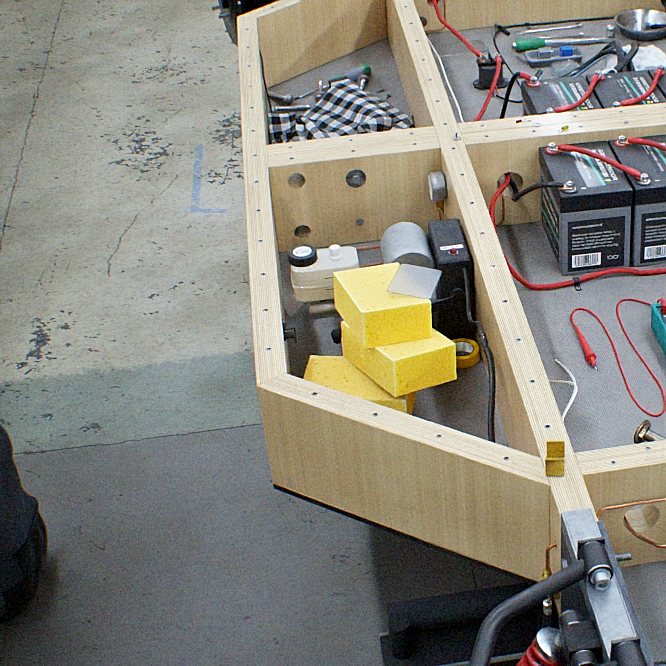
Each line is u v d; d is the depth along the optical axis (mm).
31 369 3265
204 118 4360
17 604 2550
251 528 2808
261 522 2823
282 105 3110
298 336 2367
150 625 2582
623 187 2438
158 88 4562
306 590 2663
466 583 2678
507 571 1905
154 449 3016
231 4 3554
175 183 4010
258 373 1974
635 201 2447
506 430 2122
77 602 2629
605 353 2315
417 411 2195
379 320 2087
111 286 3561
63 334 3384
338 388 2146
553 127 2590
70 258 3680
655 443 1837
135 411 3128
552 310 2420
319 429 1935
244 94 2739
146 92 4540
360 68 3197
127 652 2524
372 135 2576
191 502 2873
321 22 3229
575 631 1542
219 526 2813
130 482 2925
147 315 3448
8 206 3928
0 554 2474
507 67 3249
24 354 3316
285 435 1980
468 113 3055
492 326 2129
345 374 2175
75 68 4733
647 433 2100
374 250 2590
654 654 1773
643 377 2260
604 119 2615
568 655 1524
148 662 2504
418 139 2558
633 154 2539
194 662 2507
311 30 3215
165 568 2711
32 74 4709
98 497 2885
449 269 2252
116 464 2974
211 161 4117
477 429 2157
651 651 1777
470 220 2314
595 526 1667
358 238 2607
